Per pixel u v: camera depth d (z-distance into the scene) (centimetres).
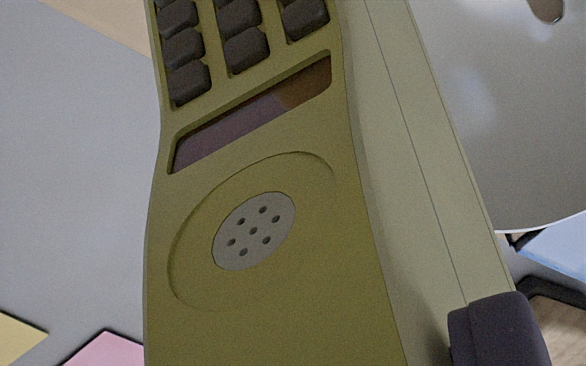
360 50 23.7
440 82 48.2
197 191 22.2
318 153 21.0
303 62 24.0
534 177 47.7
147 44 50.3
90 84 51.2
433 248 21.1
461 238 23.6
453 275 21.4
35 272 58.5
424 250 20.4
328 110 21.8
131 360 64.5
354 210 19.5
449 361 18.4
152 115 53.1
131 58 50.7
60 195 55.3
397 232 19.4
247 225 20.8
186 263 21.0
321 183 20.5
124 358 64.2
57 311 60.9
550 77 48.7
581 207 46.8
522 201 47.2
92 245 58.1
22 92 50.7
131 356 64.2
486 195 47.1
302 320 18.7
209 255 20.8
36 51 49.4
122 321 62.5
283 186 21.0
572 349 66.4
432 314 18.9
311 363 18.1
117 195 56.1
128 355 64.1
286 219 20.4
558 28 48.4
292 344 18.5
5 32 48.4
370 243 18.9
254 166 21.8
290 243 19.9
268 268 19.8
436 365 17.7
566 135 48.2
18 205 55.2
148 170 55.4
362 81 22.5
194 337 19.6
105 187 55.6
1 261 57.5
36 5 47.9
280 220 20.5
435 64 48.2
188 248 21.3
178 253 21.3
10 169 53.6
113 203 56.4
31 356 62.9
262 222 20.7
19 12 47.9
